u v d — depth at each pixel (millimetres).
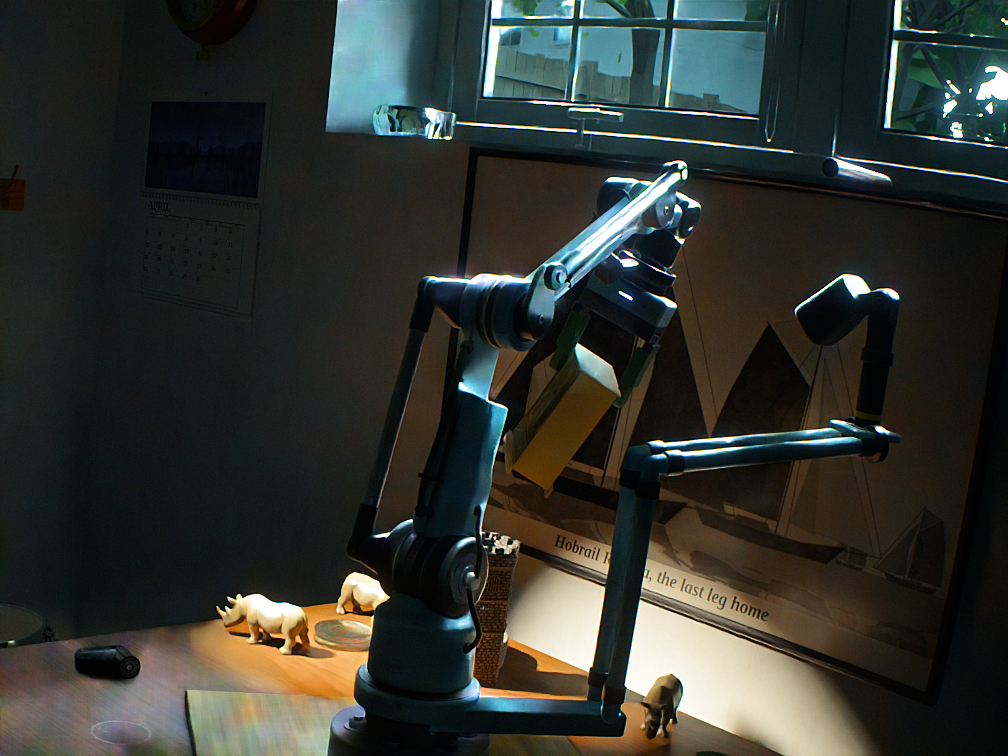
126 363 2915
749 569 1750
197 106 2629
